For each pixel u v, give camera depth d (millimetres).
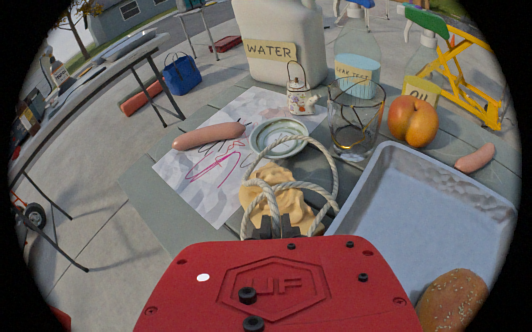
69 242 1089
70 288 857
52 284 871
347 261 85
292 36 383
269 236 151
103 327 708
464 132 320
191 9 1945
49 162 1949
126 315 761
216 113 483
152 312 59
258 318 54
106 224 1137
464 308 120
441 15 956
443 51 1856
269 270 86
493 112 973
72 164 1704
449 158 295
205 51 2672
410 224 247
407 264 217
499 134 967
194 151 416
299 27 364
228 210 320
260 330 50
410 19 247
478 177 256
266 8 357
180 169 393
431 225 237
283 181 269
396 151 289
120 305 796
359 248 95
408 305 53
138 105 1945
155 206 350
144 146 1543
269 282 76
